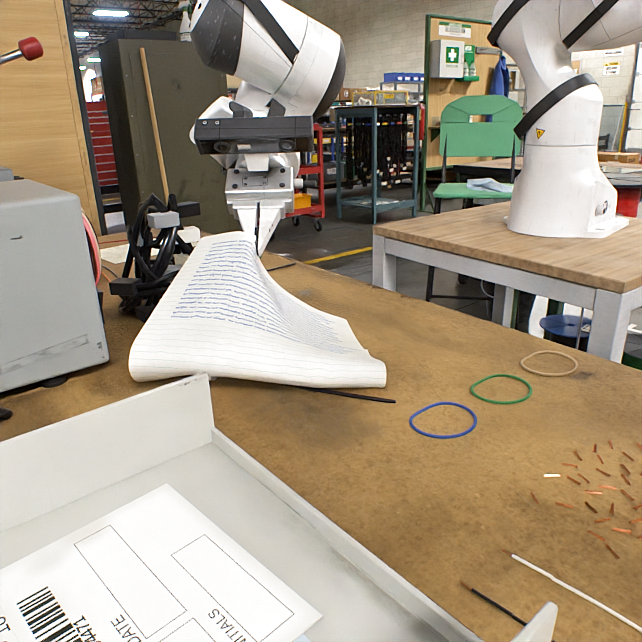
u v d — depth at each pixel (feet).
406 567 0.915
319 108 2.107
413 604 0.809
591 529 0.977
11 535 0.997
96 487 1.107
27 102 3.438
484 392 1.470
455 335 1.846
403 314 2.053
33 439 0.996
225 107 1.889
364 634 0.783
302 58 1.921
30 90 3.429
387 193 23.041
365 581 0.875
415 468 1.170
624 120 36.812
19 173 3.526
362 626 0.796
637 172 8.222
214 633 0.783
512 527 0.992
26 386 1.601
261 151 1.867
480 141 8.846
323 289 2.378
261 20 1.827
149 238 2.076
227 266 1.703
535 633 0.579
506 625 0.801
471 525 1.002
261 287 1.681
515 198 2.976
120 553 0.936
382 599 0.840
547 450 1.211
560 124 2.624
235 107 1.929
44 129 3.543
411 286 10.820
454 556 0.933
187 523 1.003
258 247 1.813
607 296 2.122
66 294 1.510
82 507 1.067
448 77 17.315
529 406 1.392
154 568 0.903
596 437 1.249
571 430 1.281
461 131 8.886
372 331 1.907
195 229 2.026
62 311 1.516
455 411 1.384
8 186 1.734
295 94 2.025
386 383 1.541
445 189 8.411
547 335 6.620
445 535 0.981
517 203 2.933
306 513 0.998
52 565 0.913
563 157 2.671
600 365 1.593
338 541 0.934
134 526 0.999
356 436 1.295
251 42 1.857
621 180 4.980
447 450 1.227
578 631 0.784
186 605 0.831
